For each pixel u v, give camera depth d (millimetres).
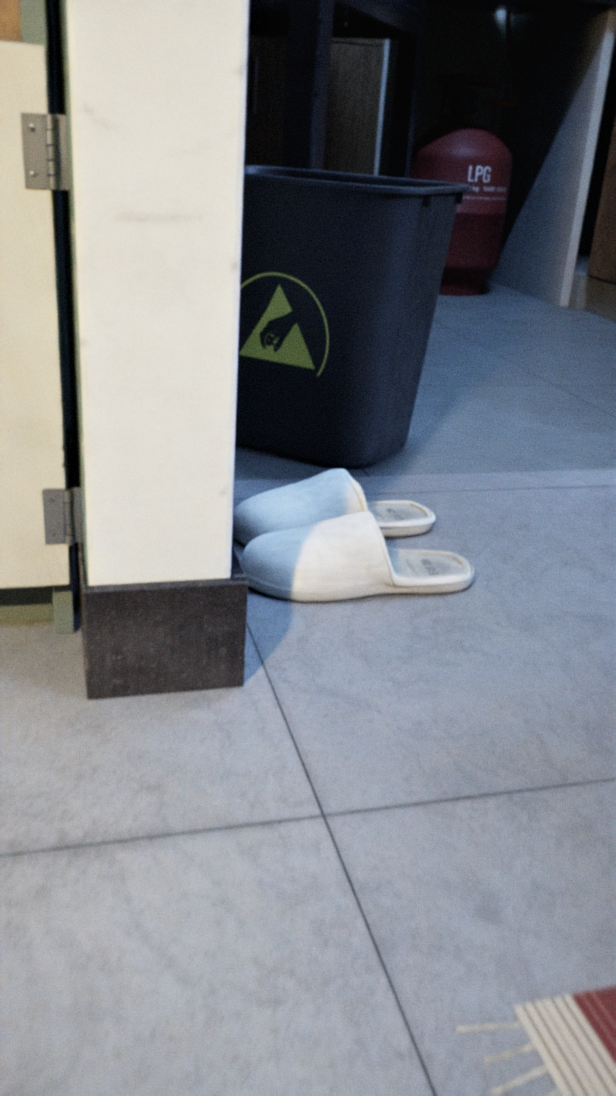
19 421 744
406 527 1101
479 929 563
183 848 610
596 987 529
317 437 1299
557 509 1222
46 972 516
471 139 2656
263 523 1025
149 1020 492
